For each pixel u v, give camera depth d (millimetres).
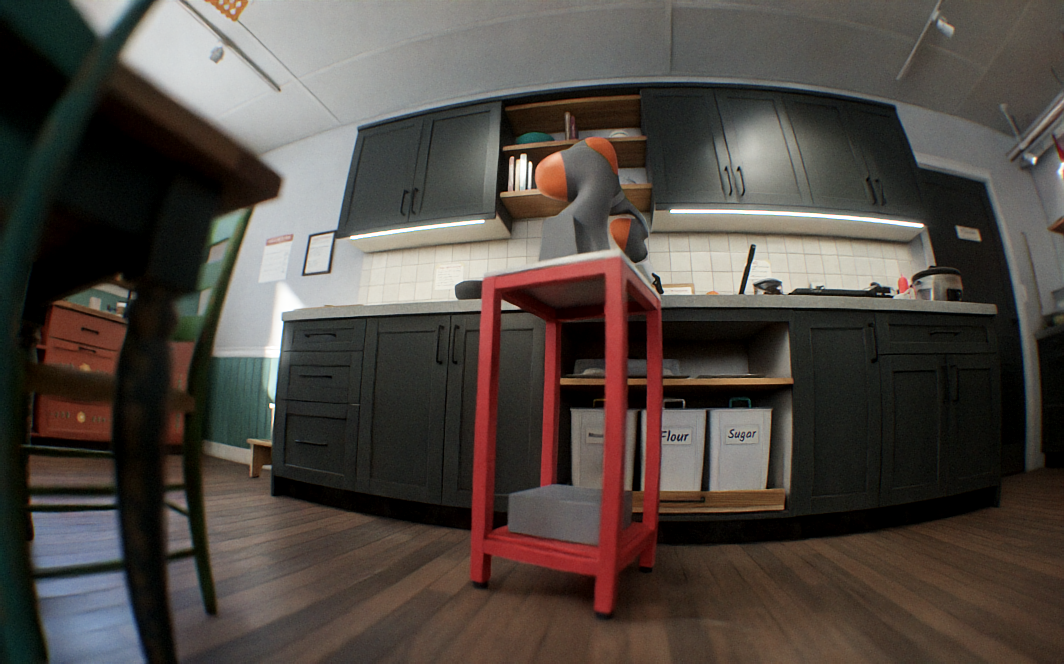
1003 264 1481
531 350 1595
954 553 710
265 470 2501
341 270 2671
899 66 1547
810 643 559
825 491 1221
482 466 1042
